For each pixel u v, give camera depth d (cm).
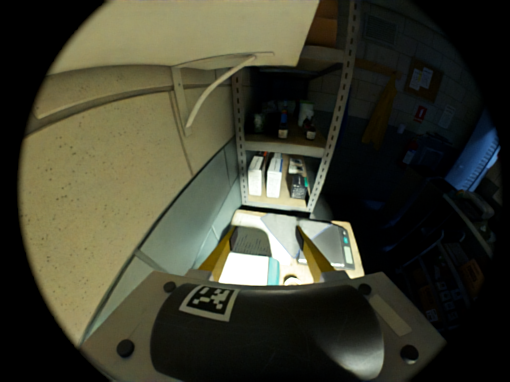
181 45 9.9
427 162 132.7
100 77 8.2
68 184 7.6
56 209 6.4
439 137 106.3
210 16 5.7
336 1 22.9
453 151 108.2
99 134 10.2
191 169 30.6
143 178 17.7
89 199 9.9
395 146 135.8
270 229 60.5
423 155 123.3
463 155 92.9
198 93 27.1
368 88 107.1
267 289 5.4
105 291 10.7
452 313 36.0
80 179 8.8
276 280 33.2
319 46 30.6
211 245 45.0
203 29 7.4
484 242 28.8
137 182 16.7
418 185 104.6
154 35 6.4
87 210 9.7
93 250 10.1
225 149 48.5
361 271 43.4
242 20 6.7
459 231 60.3
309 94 126.6
